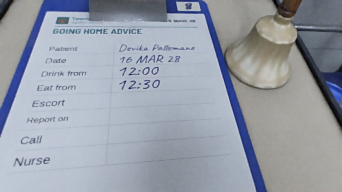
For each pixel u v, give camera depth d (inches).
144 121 7.98
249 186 7.02
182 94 8.85
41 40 9.78
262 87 9.58
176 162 7.23
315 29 18.68
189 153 7.45
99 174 6.78
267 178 7.40
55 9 11.19
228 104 8.79
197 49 10.46
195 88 9.09
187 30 11.20
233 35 11.61
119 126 7.77
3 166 6.64
